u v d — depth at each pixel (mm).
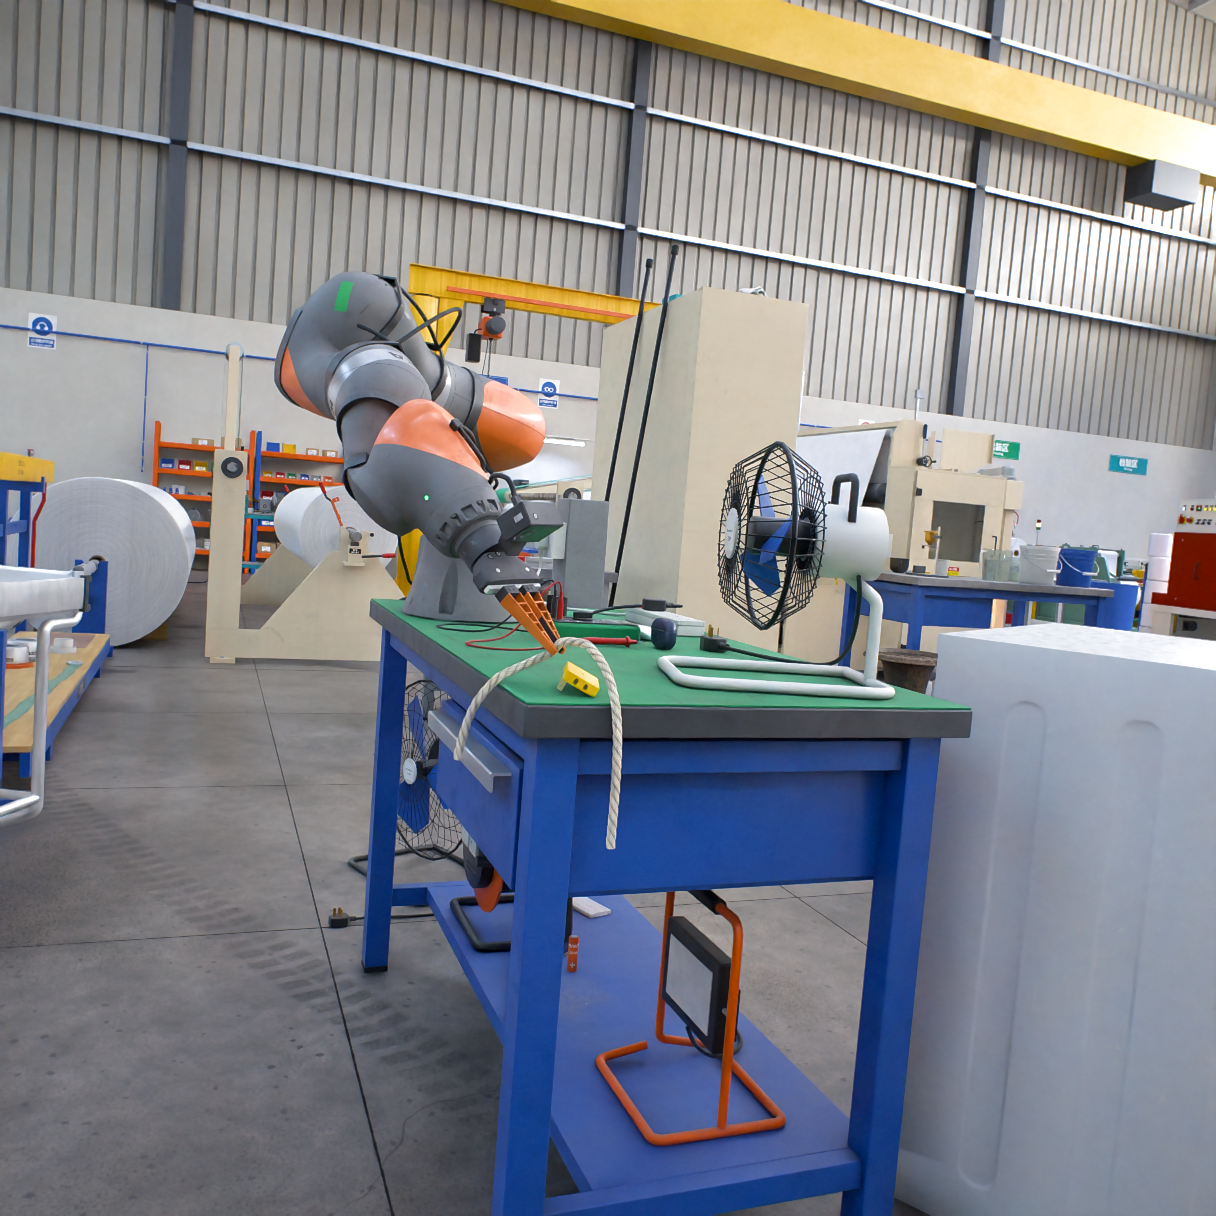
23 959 2192
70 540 6284
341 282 1563
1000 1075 1519
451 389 1788
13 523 5475
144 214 12989
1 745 3074
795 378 4477
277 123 13428
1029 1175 1492
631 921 2186
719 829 1316
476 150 14352
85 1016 1978
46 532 6235
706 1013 1460
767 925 2711
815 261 16158
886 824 1391
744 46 14546
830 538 1384
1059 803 1462
